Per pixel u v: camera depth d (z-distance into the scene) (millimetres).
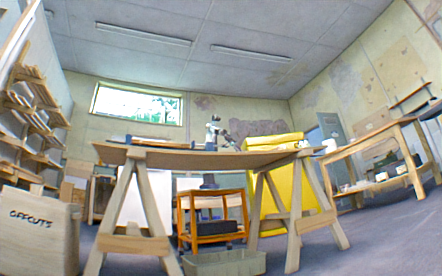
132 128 4322
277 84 5768
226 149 4825
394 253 551
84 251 927
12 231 393
